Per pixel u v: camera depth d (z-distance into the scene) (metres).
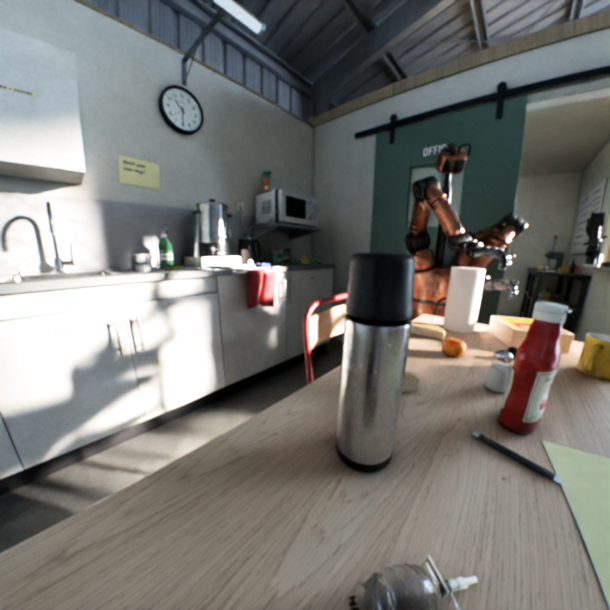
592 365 0.471
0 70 0.751
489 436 0.333
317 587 0.171
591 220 1.650
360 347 0.246
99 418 1.029
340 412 0.290
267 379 1.896
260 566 0.184
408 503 0.240
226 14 1.788
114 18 1.139
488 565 0.179
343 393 0.278
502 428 0.349
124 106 1.288
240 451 0.309
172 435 1.259
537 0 1.877
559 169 3.042
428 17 1.780
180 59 1.445
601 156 2.304
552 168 3.041
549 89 1.269
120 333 1.051
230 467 0.283
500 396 0.434
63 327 0.887
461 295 0.792
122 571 0.171
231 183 1.920
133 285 1.075
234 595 0.163
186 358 1.318
